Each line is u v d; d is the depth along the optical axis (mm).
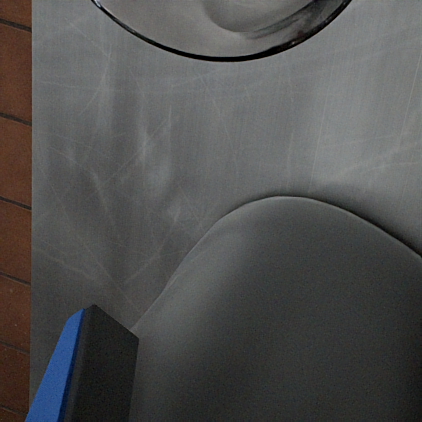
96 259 419
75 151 396
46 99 390
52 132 396
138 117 376
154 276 410
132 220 401
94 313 140
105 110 380
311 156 353
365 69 329
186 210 387
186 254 398
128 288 420
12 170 1667
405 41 319
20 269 1771
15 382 1922
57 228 420
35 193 415
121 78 370
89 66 374
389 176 344
